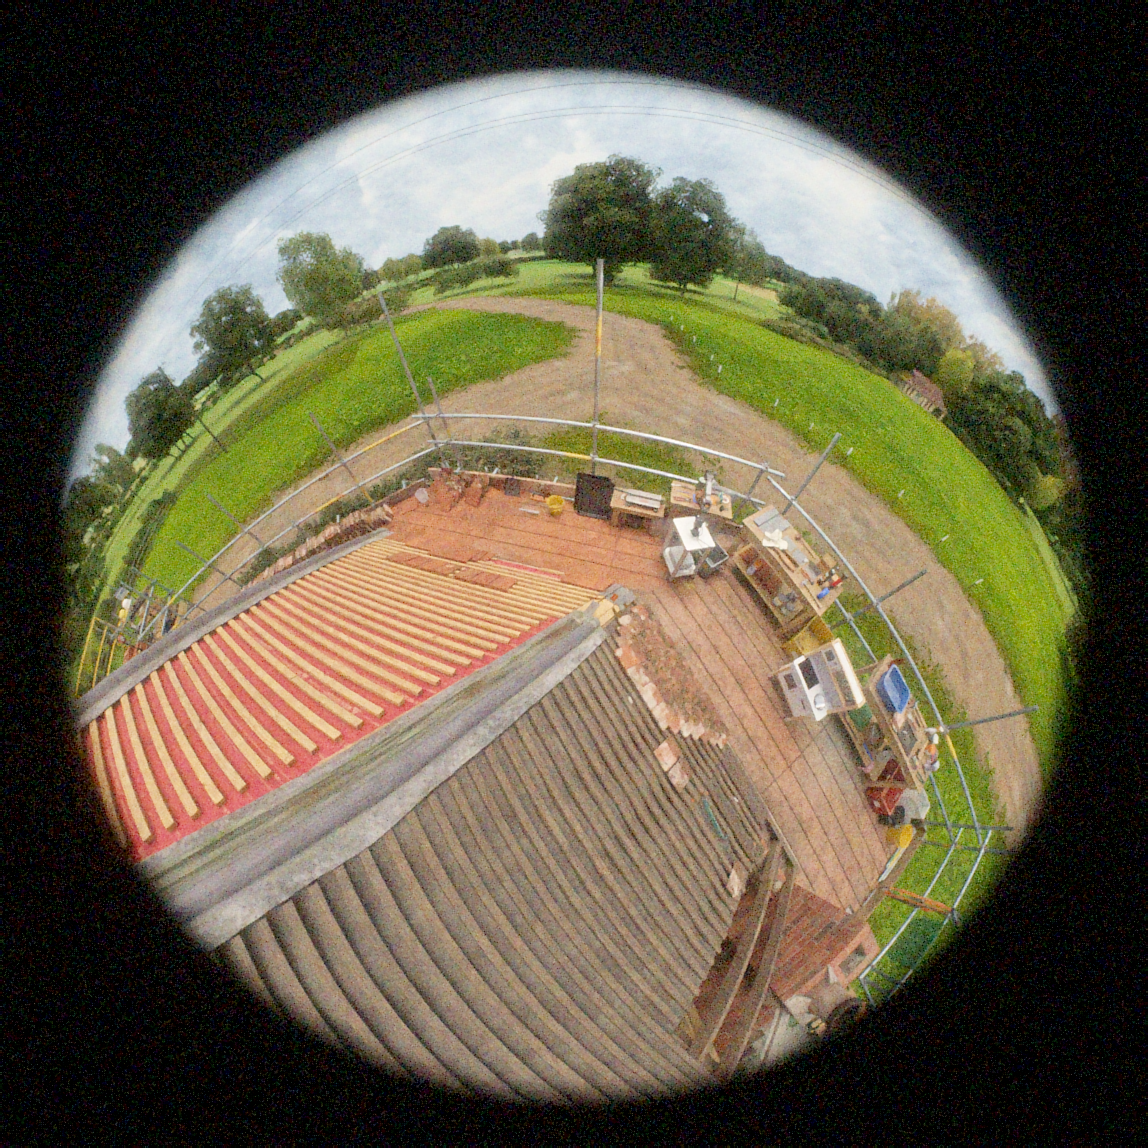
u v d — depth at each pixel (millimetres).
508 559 3500
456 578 2412
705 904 963
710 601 3225
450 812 823
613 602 2545
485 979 413
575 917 734
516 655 1526
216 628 963
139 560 7304
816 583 2417
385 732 879
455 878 665
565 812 1055
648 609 2754
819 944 670
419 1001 256
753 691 2730
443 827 753
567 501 3918
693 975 615
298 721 795
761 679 2783
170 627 2924
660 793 1412
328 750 748
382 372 13358
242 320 17140
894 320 16942
